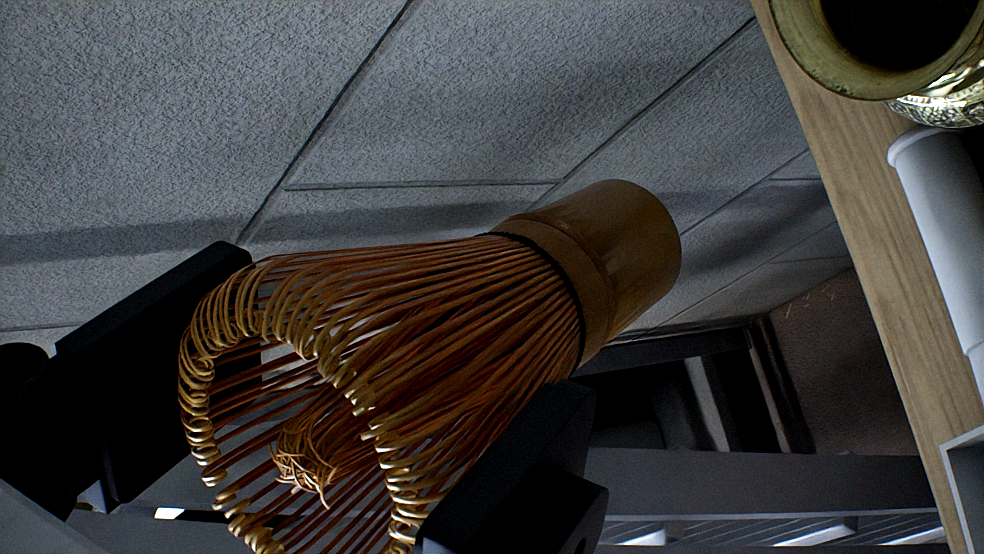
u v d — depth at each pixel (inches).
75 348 5.63
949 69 12.16
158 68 20.84
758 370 66.09
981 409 16.18
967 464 14.90
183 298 6.25
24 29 18.07
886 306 17.74
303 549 6.68
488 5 22.32
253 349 6.83
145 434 6.24
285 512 27.82
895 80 13.02
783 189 41.12
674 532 34.16
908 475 39.67
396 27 22.13
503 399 5.89
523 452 5.28
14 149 21.92
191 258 6.56
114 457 6.02
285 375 7.09
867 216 17.98
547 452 5.37
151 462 6.38
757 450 66.46
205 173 25.97
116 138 22.96
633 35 25.44
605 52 25.91
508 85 26.20
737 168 37.13
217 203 27.85
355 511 28.32
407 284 5.79
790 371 63.82
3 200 23.93
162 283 6.28
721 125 32.74
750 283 55.69
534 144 30.17
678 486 33.91
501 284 6.50
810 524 39.63
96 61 19.86
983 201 15.19
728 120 32.50
